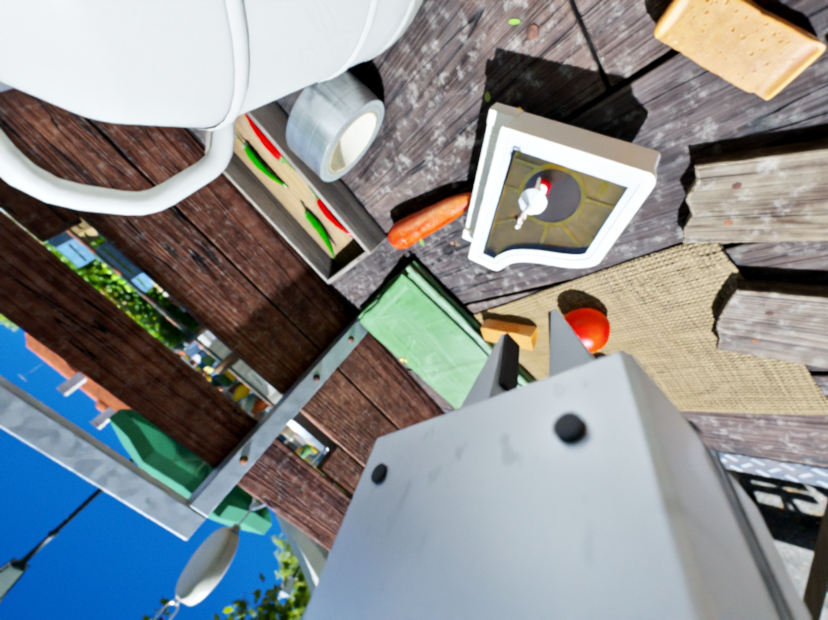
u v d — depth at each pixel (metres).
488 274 0.470
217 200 0.675
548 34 0.256
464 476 0.073
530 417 0.071
